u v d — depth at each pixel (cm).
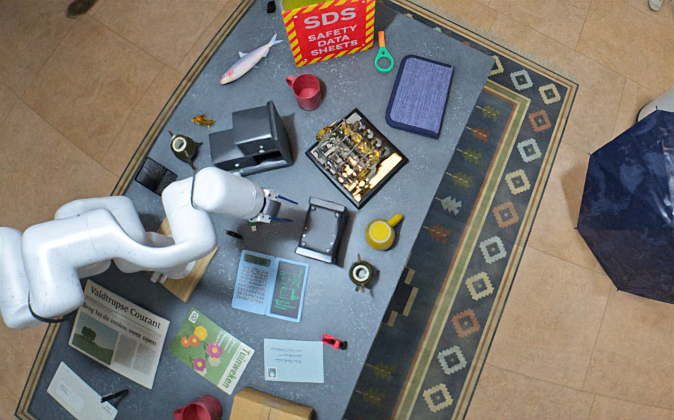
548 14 270.3
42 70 144.9
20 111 133.2
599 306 206.0
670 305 218.8
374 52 137.0
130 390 71.5
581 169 234.4
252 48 122.4
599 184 207.2
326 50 125.1
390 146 123.9
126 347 75.4
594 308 204.8
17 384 89.7
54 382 61.7
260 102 117.2
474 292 188.8
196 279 90.8
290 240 105.8
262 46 122.7
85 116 149.4
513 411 171.1
